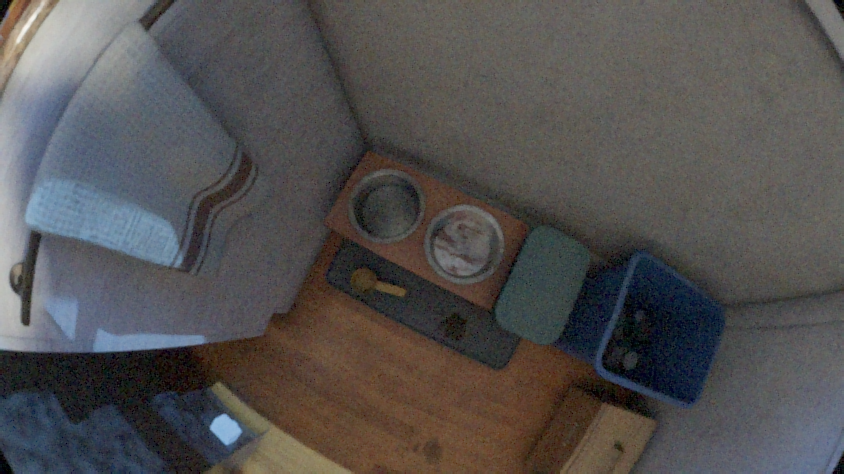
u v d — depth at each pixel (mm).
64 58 79
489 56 337
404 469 732
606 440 541
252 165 350
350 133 716
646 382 612
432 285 847
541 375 783
